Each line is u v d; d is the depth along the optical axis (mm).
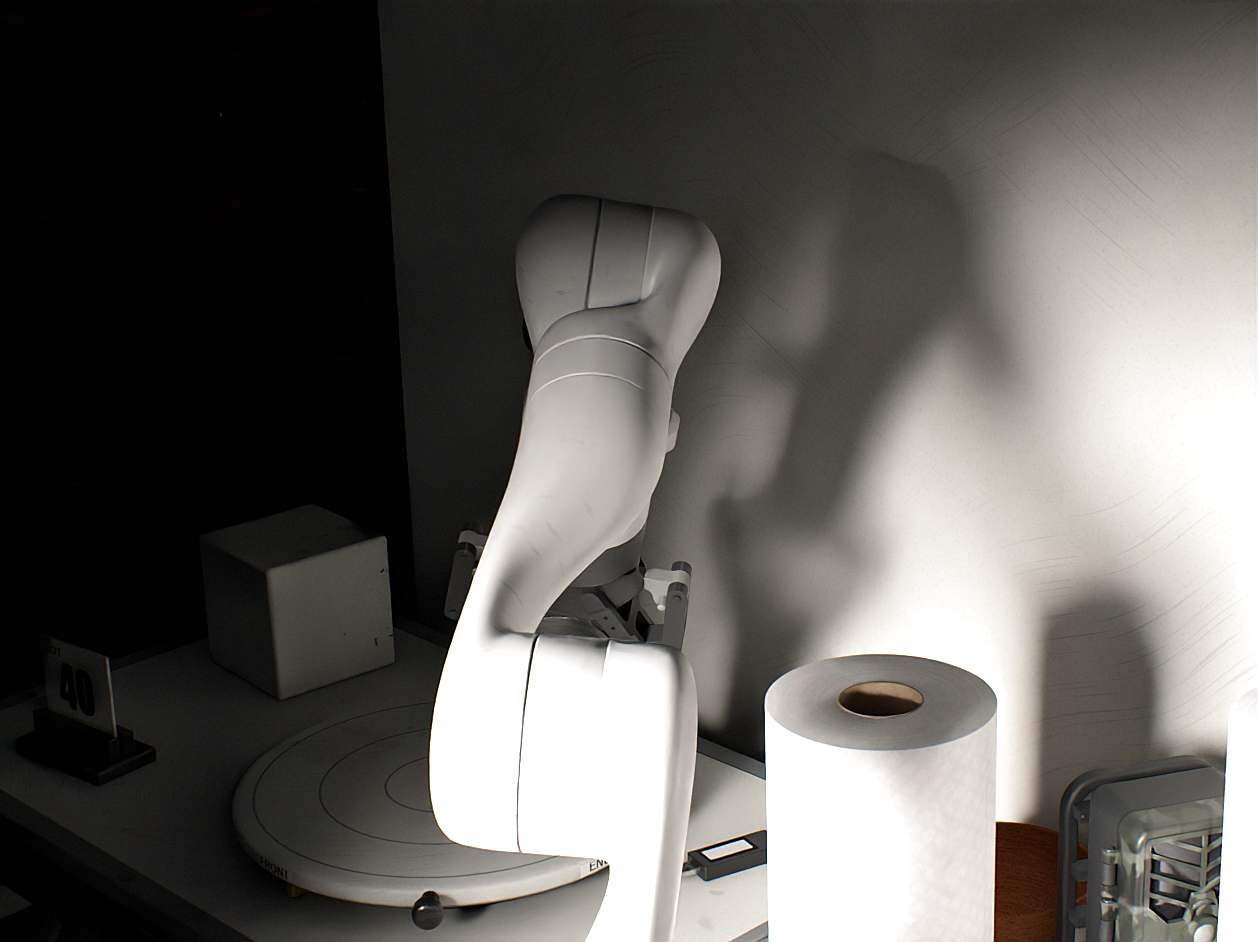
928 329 1587
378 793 1643
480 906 1559
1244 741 1226
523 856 1550
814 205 1634
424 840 1576
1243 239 1394
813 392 1677
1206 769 1380
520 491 1089
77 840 1663
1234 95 1375
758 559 1759
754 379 1717
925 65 1534
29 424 4298
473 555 1389
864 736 1246
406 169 1950
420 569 2070
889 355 1617
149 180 4423
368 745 1715
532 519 1075
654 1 1698
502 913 1550
